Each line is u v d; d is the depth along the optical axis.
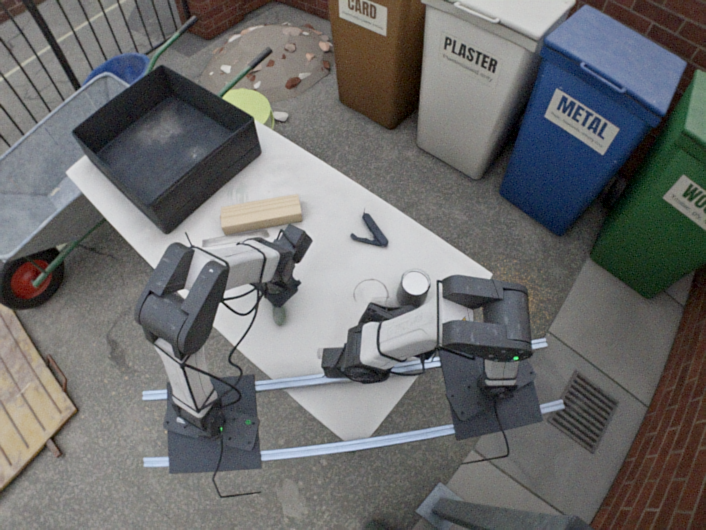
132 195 0.987
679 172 1.219
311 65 2.395
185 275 0.563
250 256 0.648
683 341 1.601
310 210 1.098
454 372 0.883
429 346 0.579
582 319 1.752
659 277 1.636
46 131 1.562
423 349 0.593
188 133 1.222
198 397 0.661
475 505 1.001
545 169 1.705
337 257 1.036
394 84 1.938
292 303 0.981
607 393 1.592
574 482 1.437
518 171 1.833
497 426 0.830
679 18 1.333
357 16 1.728
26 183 1.572
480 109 1.708
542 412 0.846
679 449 1.155
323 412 0.869
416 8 1.581
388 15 1.614
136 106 1.217
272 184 1.137
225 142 1.030
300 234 0.819
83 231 1.551
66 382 1.526
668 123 1.401
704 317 1.521
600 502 1.392
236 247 0.654
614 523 1.216
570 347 1.697
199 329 0.534
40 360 1.597
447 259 1.037
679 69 1.236
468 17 1.376
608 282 1.837
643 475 1.260
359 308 0.977
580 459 1.478
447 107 1.826
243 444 0.801
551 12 1.337
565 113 1.424
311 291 0.995
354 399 0.883
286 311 0.971
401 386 0.896
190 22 1.840
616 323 1.742
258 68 2.287
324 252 1.042
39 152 1.572
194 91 1.181
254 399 0.853
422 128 2.048
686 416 1.237
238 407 0.844
